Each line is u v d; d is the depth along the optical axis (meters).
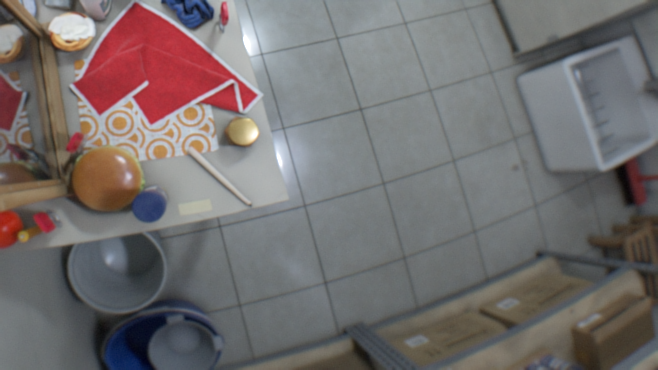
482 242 1.604
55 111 0.894
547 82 1.667
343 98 1.830
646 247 1.349
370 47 1.915
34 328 0.935
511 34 1.936
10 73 0.751
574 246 1.578
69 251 1.431
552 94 1.645
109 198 0.777
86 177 0.789
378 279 1.557
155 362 1.216
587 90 1.801
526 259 1.568
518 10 1.807
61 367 0.996
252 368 1.349
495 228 1.624
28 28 0.908
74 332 1.197
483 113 1.811
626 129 1.588
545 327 1.036
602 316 1.001
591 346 0.931
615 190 1.666
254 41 1.914
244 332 1.481
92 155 0.809
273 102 1.819
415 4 1.996
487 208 1.657
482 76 1.874
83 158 0.810
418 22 1.964
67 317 1.187
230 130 0.848
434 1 2.004
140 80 0.926
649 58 1.555
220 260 1.586
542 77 1.694
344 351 1.371
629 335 0.915
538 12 1.690
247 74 0.953
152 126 0.904
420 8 1.989
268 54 1.894
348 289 1.544
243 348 1.457
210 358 1.235
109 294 1.311
